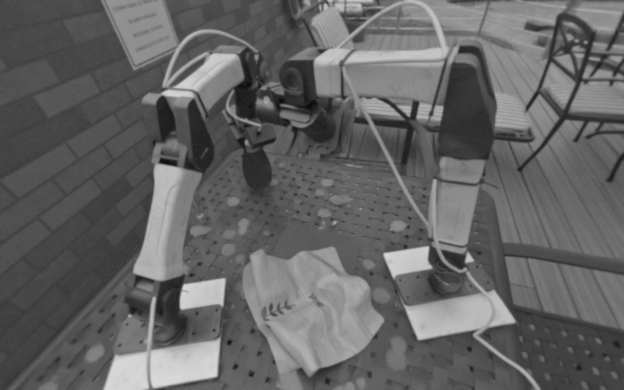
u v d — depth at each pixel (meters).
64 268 1.087
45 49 0.918
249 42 2.119
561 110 1.771
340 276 0.582
